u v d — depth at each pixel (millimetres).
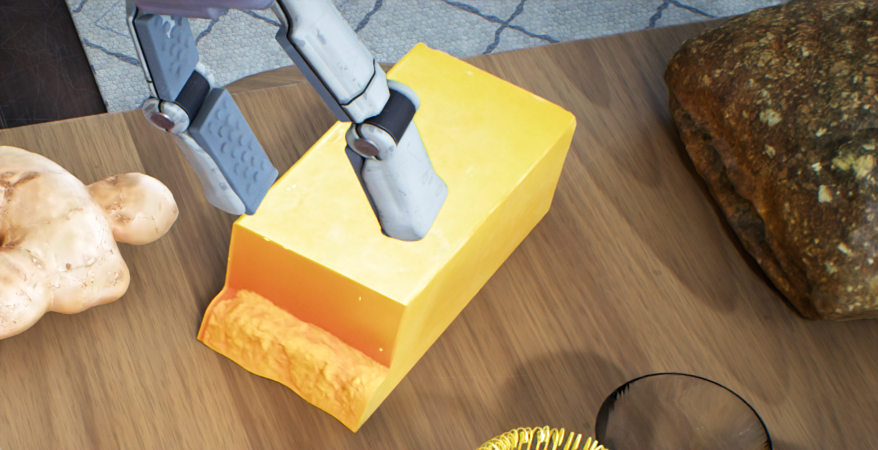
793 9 795
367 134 426
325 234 710
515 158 741
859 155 744
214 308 745
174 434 731
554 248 799
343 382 730
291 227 711
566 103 849
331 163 732
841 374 772
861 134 748
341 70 416
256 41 1916
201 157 468
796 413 759
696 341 776
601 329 776
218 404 741
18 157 761
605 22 1969
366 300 702
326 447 733
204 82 460
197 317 764
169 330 760
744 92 780
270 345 738
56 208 740
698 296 790
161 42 435
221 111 463
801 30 779
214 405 740
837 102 752
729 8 1996
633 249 802
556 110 759
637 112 849
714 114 792
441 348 764
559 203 814
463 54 1927
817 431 754
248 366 749
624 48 872
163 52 438
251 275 732
